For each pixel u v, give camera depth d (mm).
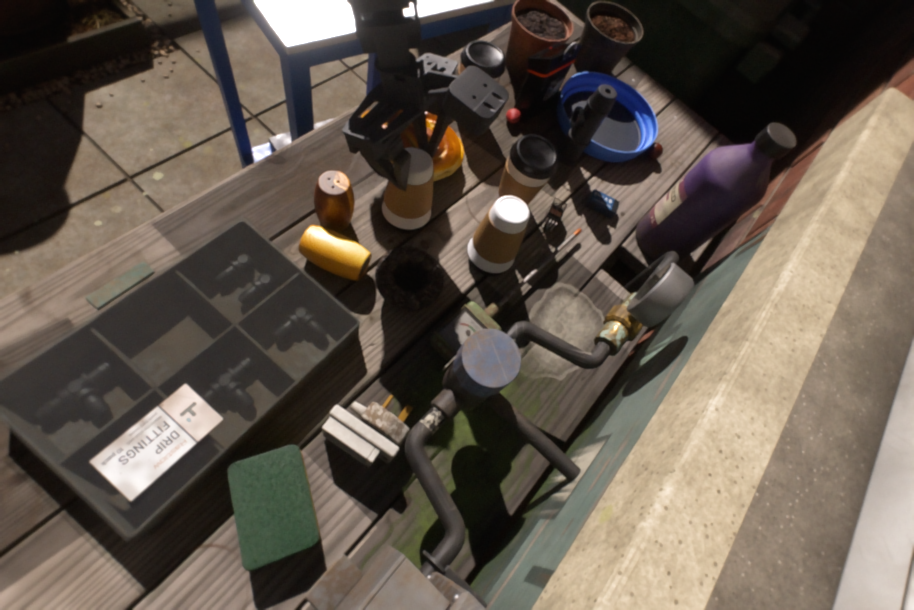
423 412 532
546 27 776
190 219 559
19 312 474
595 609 219
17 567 395
